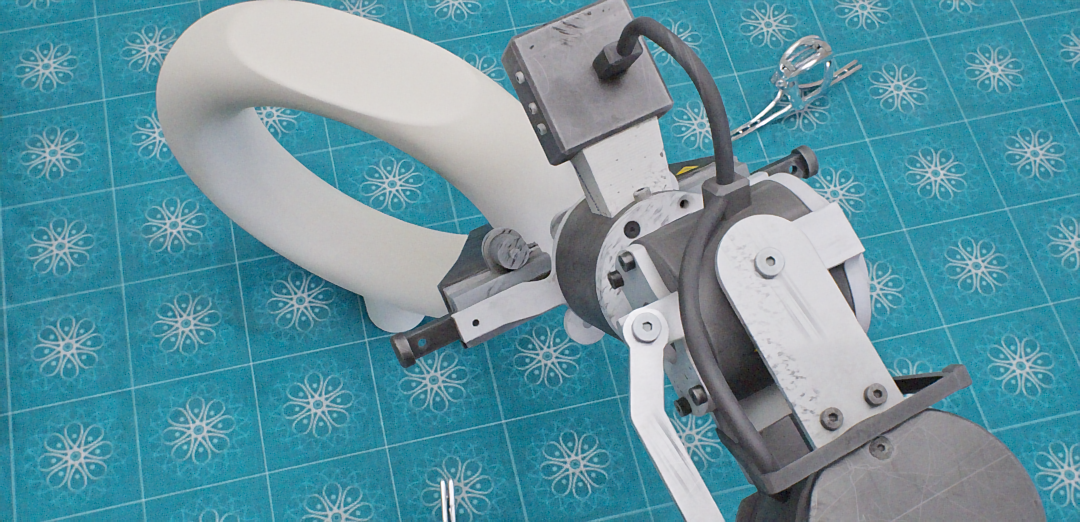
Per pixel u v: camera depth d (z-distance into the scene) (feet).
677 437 1.113
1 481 2.172
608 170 1.359
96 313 2.319
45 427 2.218
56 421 2.223
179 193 2.439
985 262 2.418
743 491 2.198
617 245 1.340
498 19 2.651
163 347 2.292
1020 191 2.492
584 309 1.440
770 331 1.112
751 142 2.528
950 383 1.093
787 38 2.649
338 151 2.493
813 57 2.430
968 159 2.523
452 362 2.294
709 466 2.217
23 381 2.255
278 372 2.276
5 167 2.455
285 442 2.216
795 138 2.535
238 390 2.258
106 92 2.540
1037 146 2.542
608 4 1.358
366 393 2.262
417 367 2.288
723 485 2.202
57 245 2.381
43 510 2.151
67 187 2.438
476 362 2.295
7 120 2.504
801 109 2.511
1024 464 2.236
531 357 2.303
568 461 2.214
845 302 1.127
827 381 1.105
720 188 1.175
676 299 1.159
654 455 1.106
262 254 2.384
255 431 2.224
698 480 1.105
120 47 2.592
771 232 1.138
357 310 2.336
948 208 2.470
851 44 2.646
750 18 2.670
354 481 2.188
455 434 2.231
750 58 2.623
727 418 1.058
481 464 2.208
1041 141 2.547
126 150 2.480
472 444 2.224
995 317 2.365
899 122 2.560
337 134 2.511
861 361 1.113
